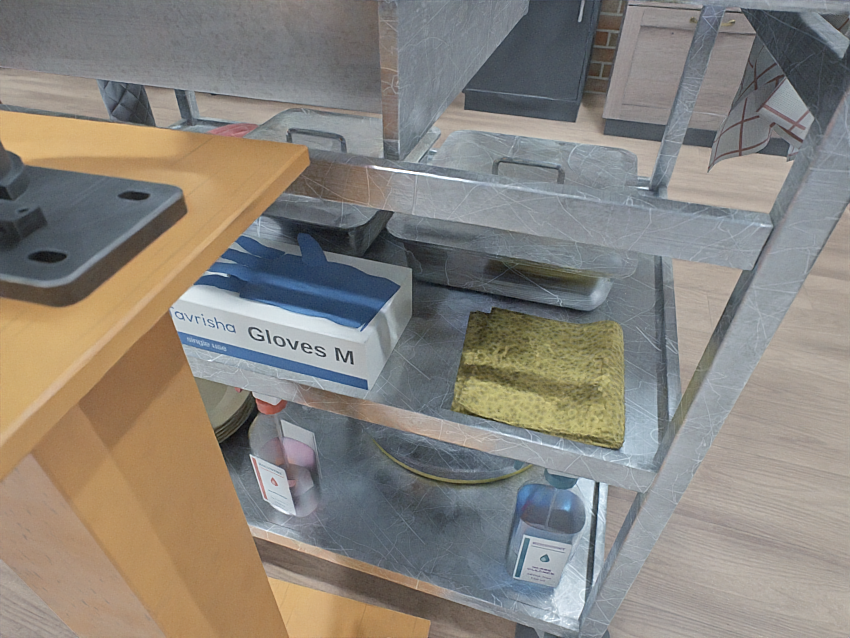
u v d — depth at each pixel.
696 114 2.100
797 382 1.210
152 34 0.439
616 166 0.711
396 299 0.520
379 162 0.344
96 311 0.182
